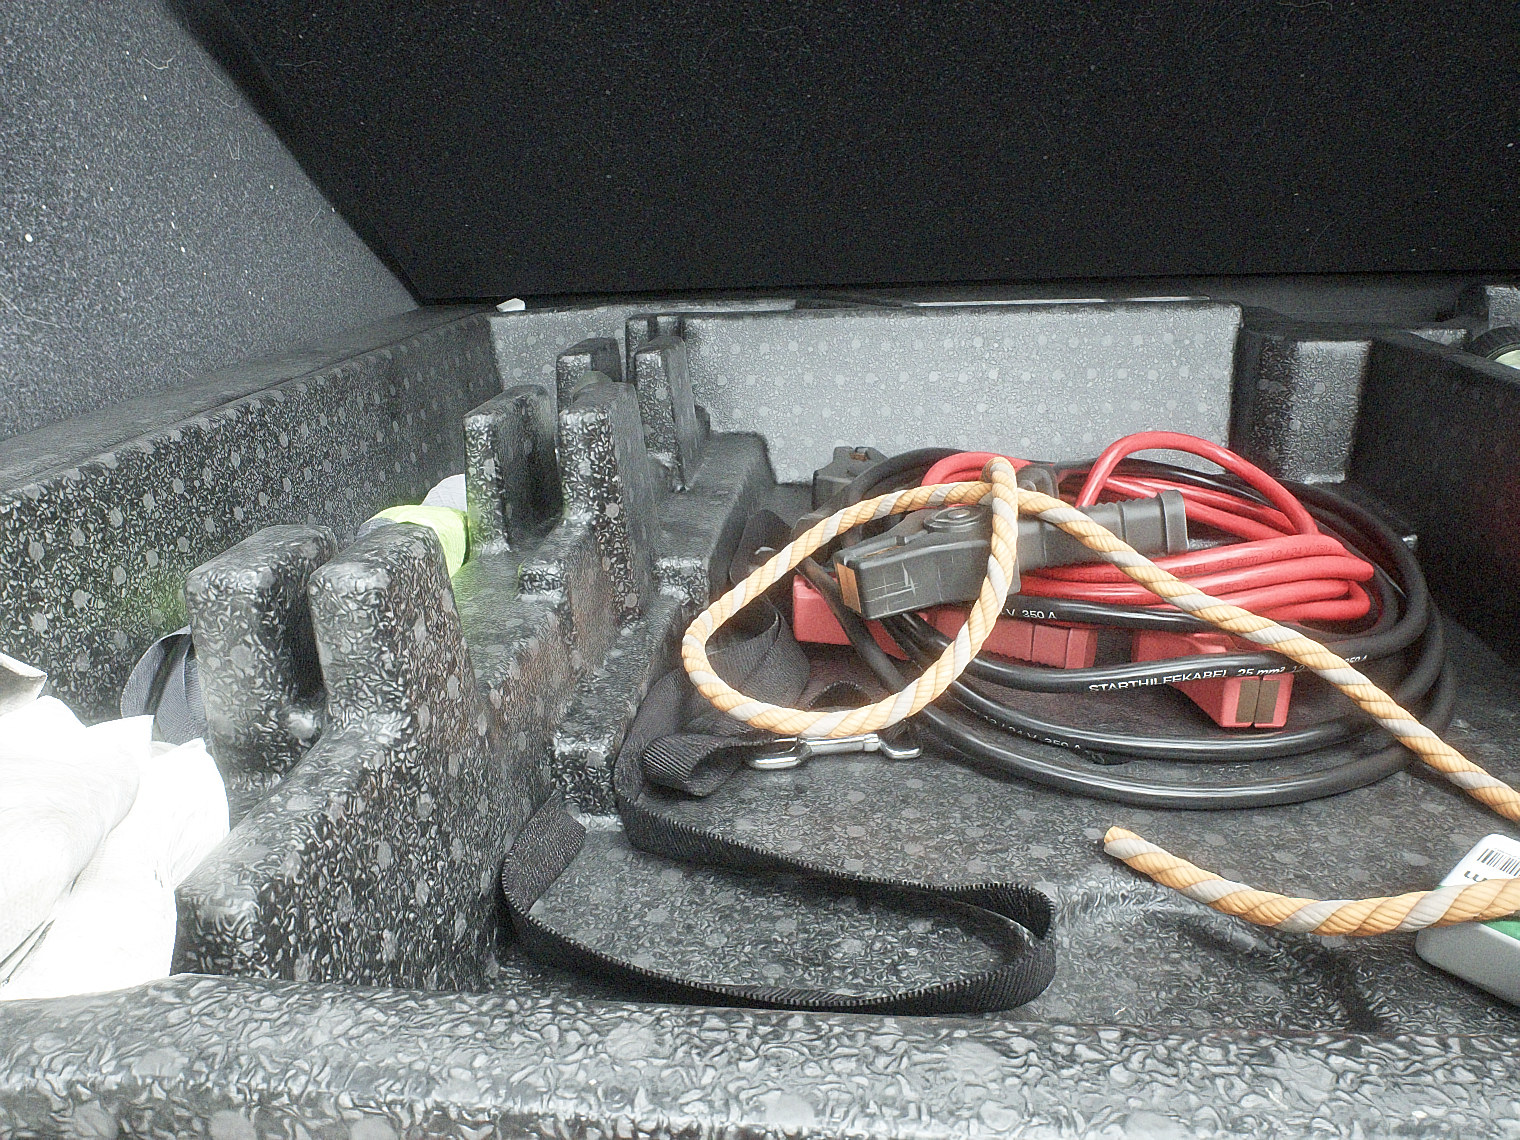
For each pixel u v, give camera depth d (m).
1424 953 0.312
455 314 0.842
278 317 0.711
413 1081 0.137
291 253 0.739
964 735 0.429
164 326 0.599
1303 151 0.697
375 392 0.647
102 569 0.414
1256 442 0.687
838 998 0.303
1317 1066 0.131
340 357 0.655
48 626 0.384
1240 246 0.793
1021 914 0.332
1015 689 0.496
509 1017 0.146
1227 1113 0.126
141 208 0.593
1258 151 0.700
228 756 0.299
